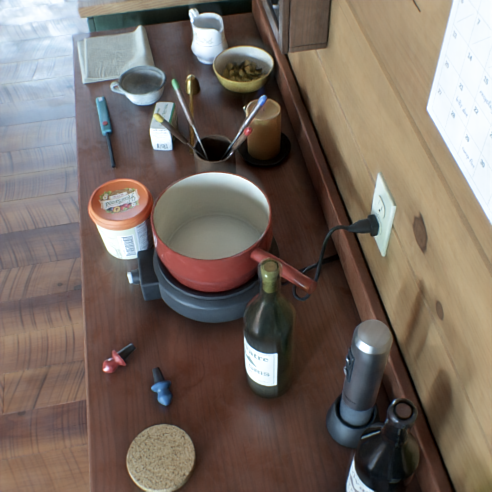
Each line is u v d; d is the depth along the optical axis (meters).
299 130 1.381
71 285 2.281
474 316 0.731
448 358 0.828
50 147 2.726
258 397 1.048
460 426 0.825
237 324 1.135
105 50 1.640
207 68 1.594
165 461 0.961
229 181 1.137
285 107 1.497
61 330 2.166
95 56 1.624
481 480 0.787
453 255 0.761
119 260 1.227
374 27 0.902
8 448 1.916
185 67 1.598
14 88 2.978
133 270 1.147
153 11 1.801
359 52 0.981
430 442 0.920
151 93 1.454
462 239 0.729
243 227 1.170
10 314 2.209
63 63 3.091
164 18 1.823
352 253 1.133
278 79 1.521
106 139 1.439
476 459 0.791
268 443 1.000
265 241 1.048
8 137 2.769
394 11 0.821
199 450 0.995
